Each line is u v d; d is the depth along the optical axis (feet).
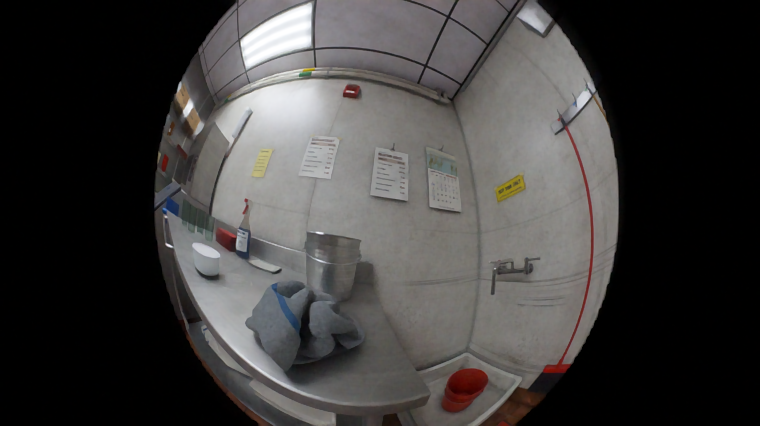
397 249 2.364
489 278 2.268
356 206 2.394
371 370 0.357
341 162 2.542
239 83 1.973
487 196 2.754
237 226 1.633
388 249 2.329
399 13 1.624
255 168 2.019
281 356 0.190
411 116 3.360
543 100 0.801
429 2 1.065
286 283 0.580
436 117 3.642
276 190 2.084
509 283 1.701
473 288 2.493
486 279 2.346
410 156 2.955
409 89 3.659
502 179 2.304
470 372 1.102
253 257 1.513
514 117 1.765
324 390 0.174
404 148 2.978
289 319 0.328
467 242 2.750
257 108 2.358
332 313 0.503
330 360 0.367
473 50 2.145
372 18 1.809
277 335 0.241
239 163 1.910
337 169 2.487
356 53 2.957
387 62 3.299
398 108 3.338
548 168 1.089
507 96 1.806
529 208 1.564
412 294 2.202
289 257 1.805
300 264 1.830
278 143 2.309
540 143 1.205
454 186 2.976
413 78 3.784
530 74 0.832
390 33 2.311
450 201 2.833
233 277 0.576
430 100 3.873
